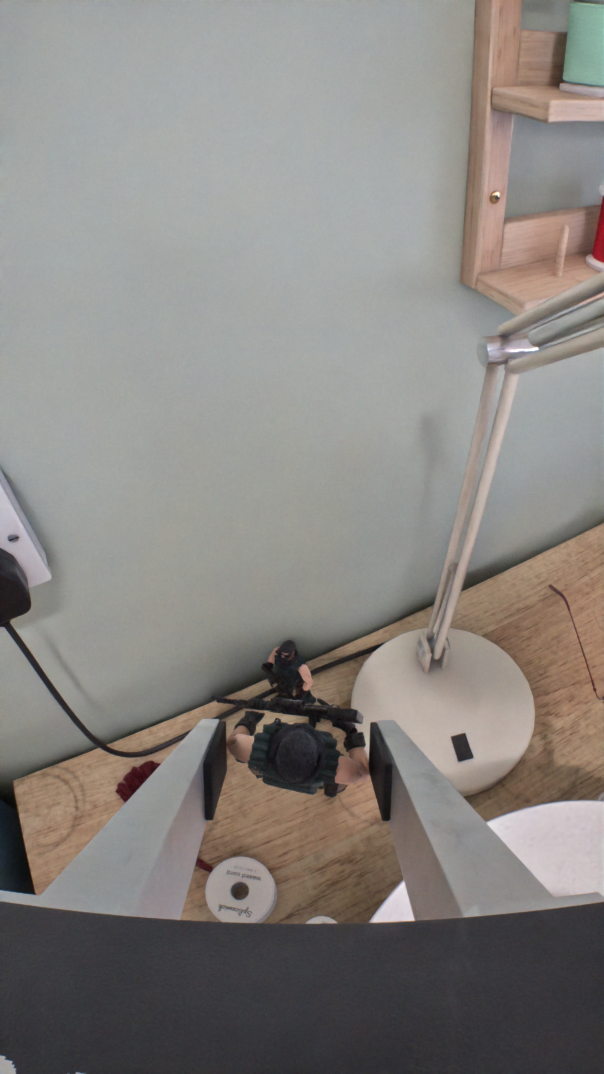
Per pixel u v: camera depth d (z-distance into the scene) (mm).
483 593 597
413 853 112
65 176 239
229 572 464
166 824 104
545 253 364
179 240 283
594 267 355
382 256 337
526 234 348
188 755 142
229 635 517
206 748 148
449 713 487
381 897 413
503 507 572
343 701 529
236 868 420
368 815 457
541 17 266
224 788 481
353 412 410
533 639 555
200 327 321
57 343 291
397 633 573
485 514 566
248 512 431
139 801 113
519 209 351
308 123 267
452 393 439
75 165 237
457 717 484
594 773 461
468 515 554
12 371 289
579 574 602
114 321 297
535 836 336
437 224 337
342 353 373
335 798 469
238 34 225
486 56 262
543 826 334
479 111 286
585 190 360
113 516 380
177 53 222
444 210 332
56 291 273
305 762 143
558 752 477
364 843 442
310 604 538
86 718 510
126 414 337
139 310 299
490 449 306
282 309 335
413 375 411
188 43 220
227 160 265
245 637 529
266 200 287
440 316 386
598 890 341
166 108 237
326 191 296
